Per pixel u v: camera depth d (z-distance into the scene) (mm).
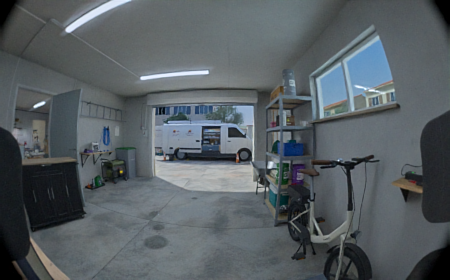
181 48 2052
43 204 863
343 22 983
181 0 1089
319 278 139
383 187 707
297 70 2399
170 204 2643
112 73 2550
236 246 1504
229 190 3608
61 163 1276
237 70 2938
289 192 1706
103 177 3424
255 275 1009
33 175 806
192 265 1148
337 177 1370
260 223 2029
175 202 2760
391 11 362
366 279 317
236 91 4153
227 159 8995
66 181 1319
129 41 1638
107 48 1650
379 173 777
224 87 4060
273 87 3915
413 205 370
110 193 2685
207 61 2542
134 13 1130
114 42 1561
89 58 1746
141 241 1405
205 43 1958
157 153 10185
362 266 410
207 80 3515
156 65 2541
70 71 1915
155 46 1902
